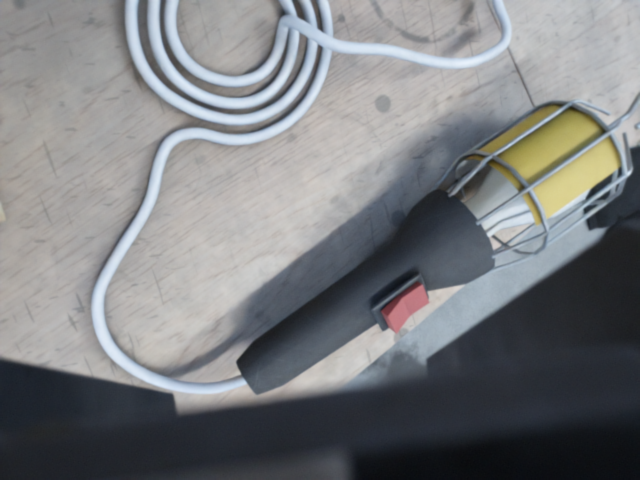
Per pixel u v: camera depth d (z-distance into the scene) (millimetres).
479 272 284
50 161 253
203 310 291
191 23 266
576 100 292
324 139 302
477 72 332
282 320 283
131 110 262
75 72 251
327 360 324
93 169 260
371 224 321
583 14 355
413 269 277
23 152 248
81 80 252
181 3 263
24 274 256
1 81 240
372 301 273
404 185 325
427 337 1428
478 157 291
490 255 277
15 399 59
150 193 266
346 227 315
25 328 260
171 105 269
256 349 269
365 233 320
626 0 367
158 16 256
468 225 271
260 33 279
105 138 260
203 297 290
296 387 319
